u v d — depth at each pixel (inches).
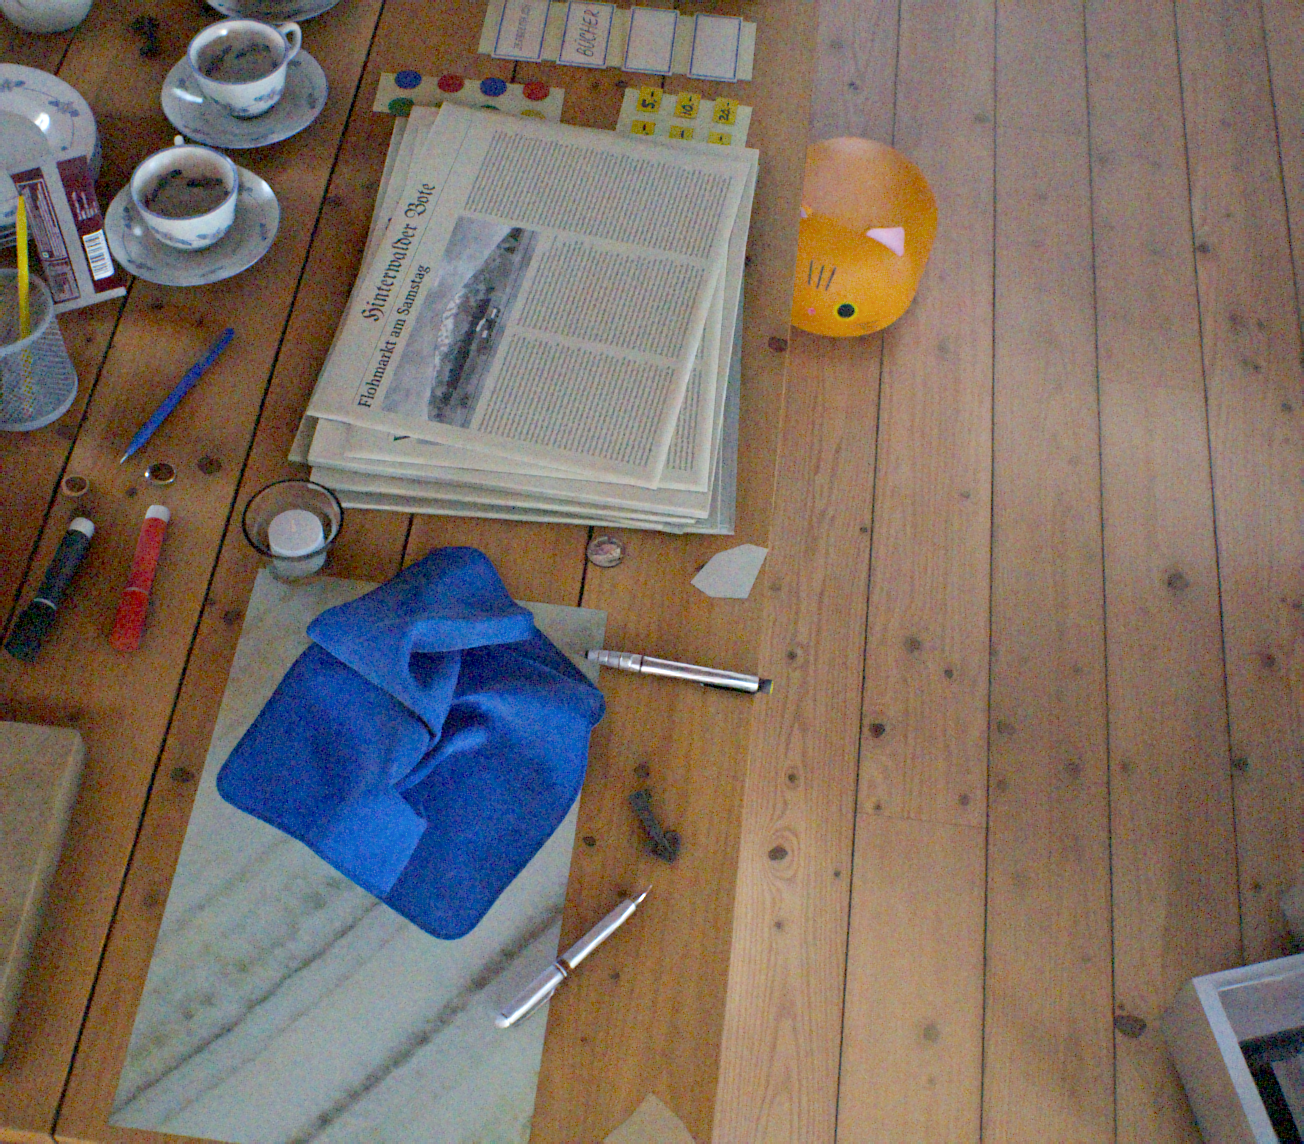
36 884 46.17
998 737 85.45
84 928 46.83
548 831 48.88
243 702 50.65
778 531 91.25
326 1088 44.86
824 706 85.89
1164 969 79.46
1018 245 102.89
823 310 94.47
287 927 47.11
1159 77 111.39
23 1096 44.36
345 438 54.50
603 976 46.84
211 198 59.97
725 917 47.90
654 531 54.52
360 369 55.90
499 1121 44.63
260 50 63.05
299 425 56.03
